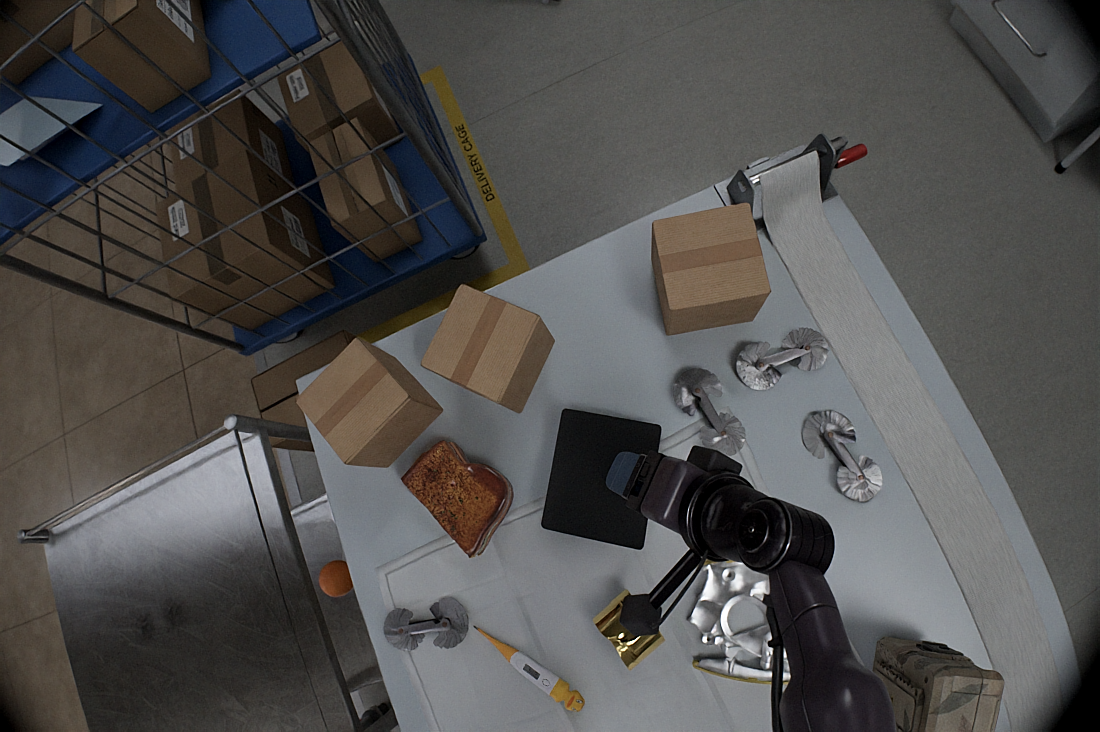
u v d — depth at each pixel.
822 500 0.594
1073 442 1.255
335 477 0.713
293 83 1.521
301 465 1.664
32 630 1.735
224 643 0.691
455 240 1.525
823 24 1.661
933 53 1.567
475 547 0.609
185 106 0.837
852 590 0.567
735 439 0.619
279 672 0.668
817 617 0.305
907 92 1.556
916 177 1.494
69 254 0.983
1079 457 1.243
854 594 0.565
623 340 0.680
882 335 0.620
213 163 1.487
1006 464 1.283
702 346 0.659
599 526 0.598
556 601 0.625
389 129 1.580
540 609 0.626
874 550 0.571
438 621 0.643
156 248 1.989
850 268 0.644
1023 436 1.288
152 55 0.762
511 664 0.609
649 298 0.686
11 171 0.912
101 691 0.711
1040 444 1.274
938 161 1.491
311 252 1.503
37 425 1.928
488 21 1.917
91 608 0.744
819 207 0.660
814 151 0.618
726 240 0.576
